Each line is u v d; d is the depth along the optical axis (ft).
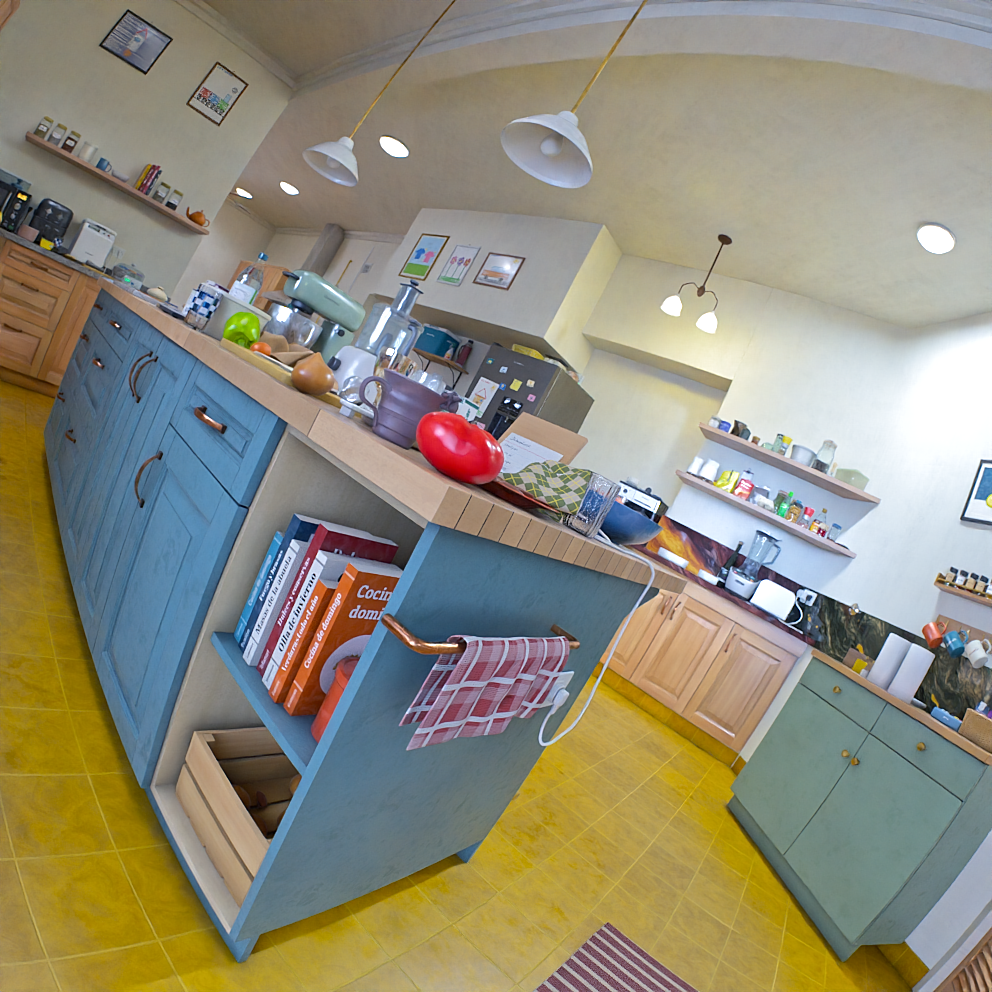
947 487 7.030
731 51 5.044
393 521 3.248
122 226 10.228
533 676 2.317
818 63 4.939
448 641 1.909
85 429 4.790
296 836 1.968
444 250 16.098
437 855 3.292
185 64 9.187
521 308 13.741
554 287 13.289
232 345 3.179
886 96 4.720
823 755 5.885
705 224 10.494
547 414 13.080
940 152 4.921
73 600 4.311
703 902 4.478
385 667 1.918
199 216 11.050
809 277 10.056
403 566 3.492
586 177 4.343
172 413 3.260
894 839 4.178
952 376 7.644
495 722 2.257
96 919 1.831
